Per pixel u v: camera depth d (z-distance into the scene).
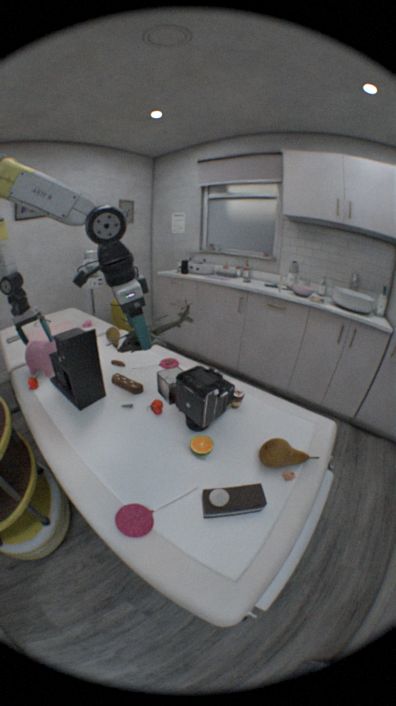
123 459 0.458
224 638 0.260
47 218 1.570
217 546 0.281
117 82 0.534
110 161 1.737
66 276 1.995
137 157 1.942
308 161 1.015
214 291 1.836
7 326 1.644
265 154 1.363
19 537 0.479
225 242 2.135
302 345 1.486
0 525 0.365
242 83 0.564
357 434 1.305
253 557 0.253
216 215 2.065
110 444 0.494
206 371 0.531
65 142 1.242
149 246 2.698
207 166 1.764
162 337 2.496
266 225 1.783
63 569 0.514
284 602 0.397
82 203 0.264
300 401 1.705
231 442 0.518
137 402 0.646
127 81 0.543
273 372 1.728
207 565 0.246
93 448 0.476
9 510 0.433
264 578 0.210
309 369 1.504
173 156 1.946
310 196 1.155
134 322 0.414
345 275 1.422
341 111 0.510
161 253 2.660
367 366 1.179
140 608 0.414
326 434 0.519
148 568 0.237
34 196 0.218
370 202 0.874
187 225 2.255
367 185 0.822
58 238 1.756
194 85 0.645
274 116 0.914
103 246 0.326
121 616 0.356
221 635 0.279
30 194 0.213
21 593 0.279
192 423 0.534
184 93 0.751
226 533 0.305
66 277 1.999
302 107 0.667
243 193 1.751
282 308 1.463
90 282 1.777
